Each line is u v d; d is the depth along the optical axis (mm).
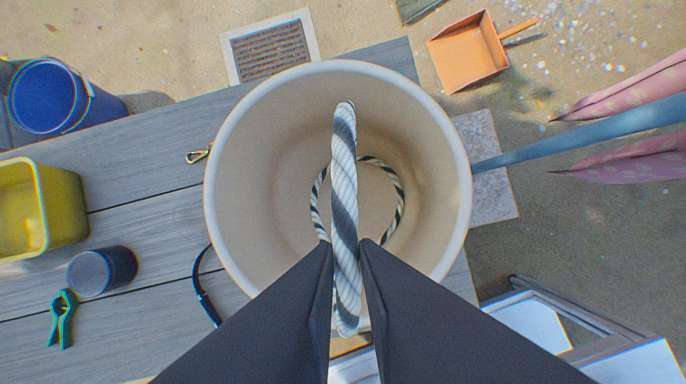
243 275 215
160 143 484
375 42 1011
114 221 488
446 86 984
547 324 793
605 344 524
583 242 932
